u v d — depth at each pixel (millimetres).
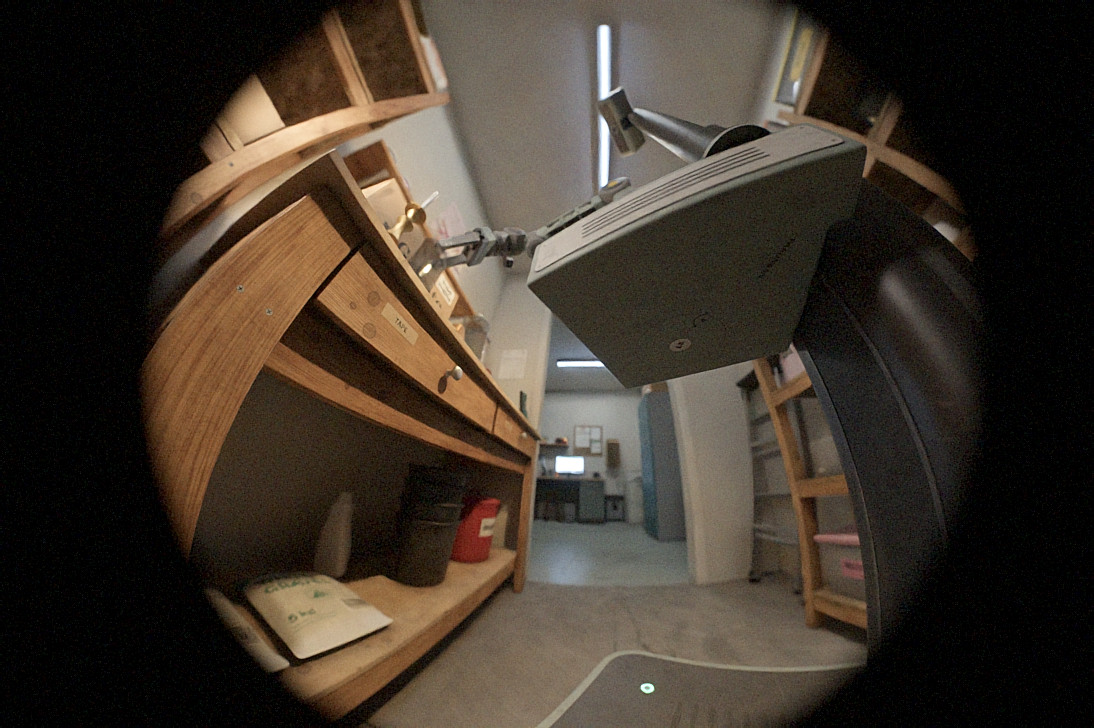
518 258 2260
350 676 149
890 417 105
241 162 137
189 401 78
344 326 247
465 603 513
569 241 210
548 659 458
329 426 614
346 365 277
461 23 651
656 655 255
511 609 742
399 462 938
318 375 233
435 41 714
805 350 237
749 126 131
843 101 341
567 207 1778
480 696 290
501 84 993
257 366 140
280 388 456
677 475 2350
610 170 1489
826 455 558
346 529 483
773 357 1091
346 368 277
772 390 834
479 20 652
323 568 391
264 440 396
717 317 240
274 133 166
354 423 719
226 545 230
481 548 847
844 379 164
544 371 1771
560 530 2660
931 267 69
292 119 278
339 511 487
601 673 223
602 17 656
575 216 597
